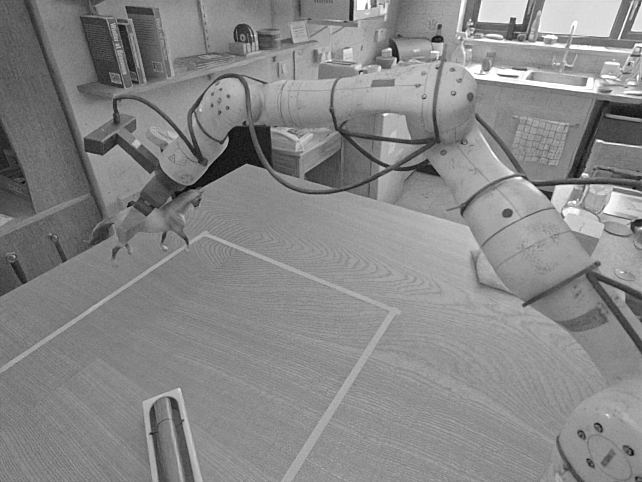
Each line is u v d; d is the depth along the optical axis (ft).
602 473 1.211
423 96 1.633
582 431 1.250
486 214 1.502
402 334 2.861
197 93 6.370
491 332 2.878
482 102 9.918
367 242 3.803
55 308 3.072
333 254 3.646
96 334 2.857
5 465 2.112
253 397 2.445
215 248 3.720
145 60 5.105
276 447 2.192
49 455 2.155
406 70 1.715
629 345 1.294
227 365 2.639
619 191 6.603
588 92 8.663
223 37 6.489
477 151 1.747
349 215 4.210
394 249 3.711
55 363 2.650
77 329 2.896
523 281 1.408
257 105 2.096
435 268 3.481
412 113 1.664
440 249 3.712
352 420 2.323
